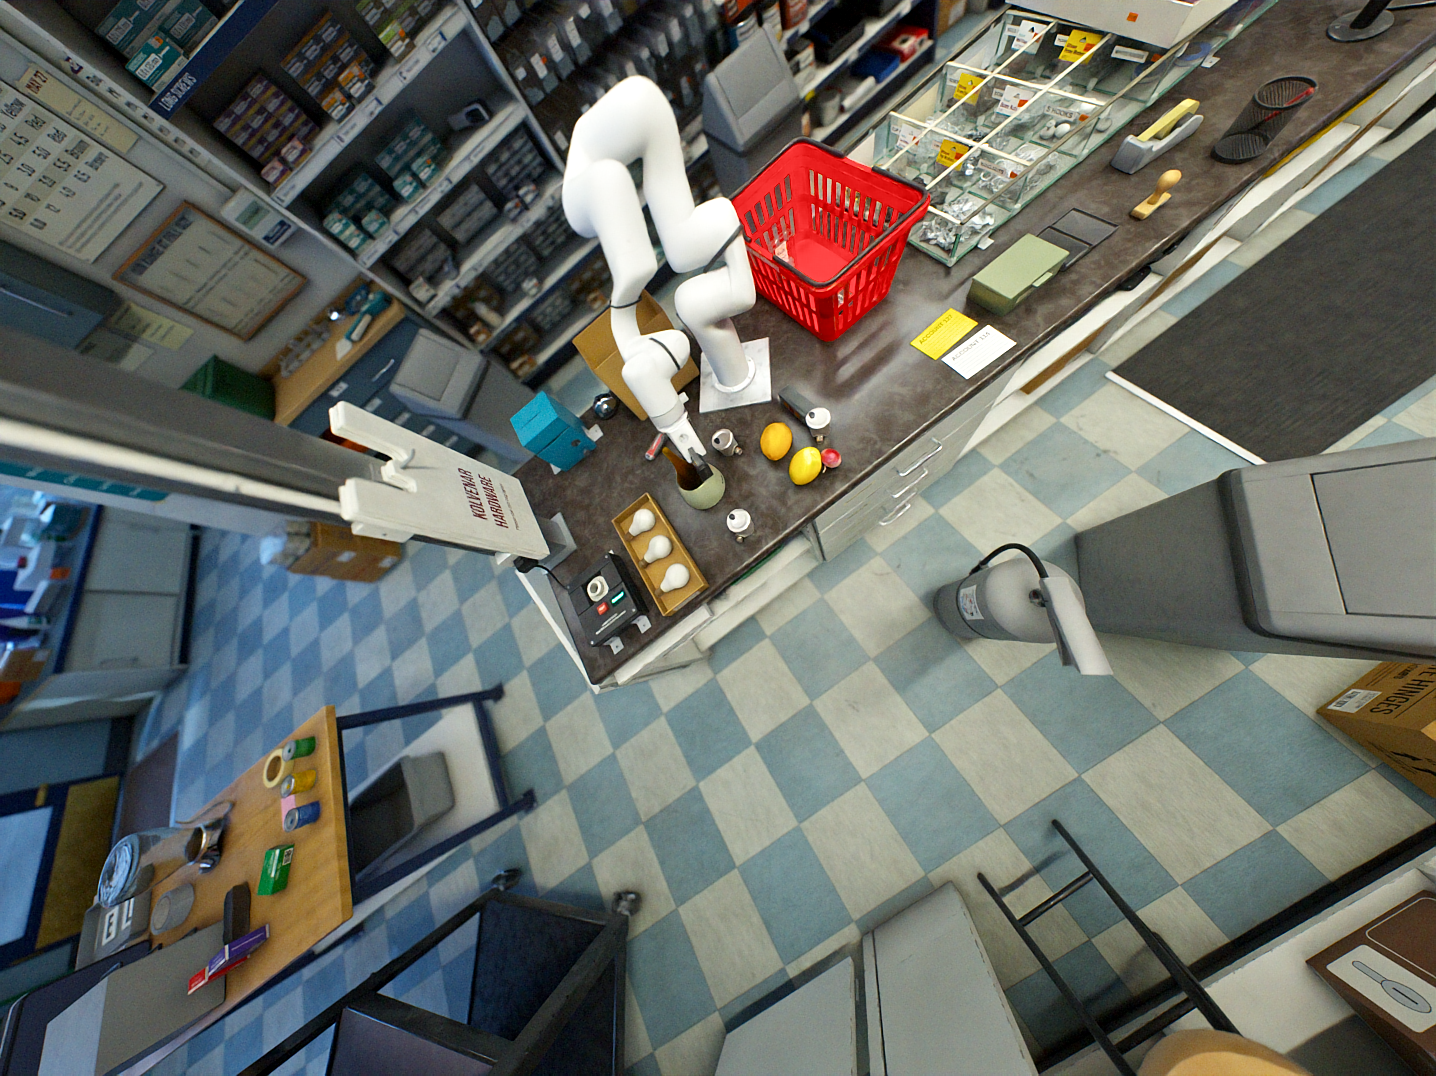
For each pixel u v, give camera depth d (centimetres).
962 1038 81.4
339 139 141.6
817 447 91.9
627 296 69.7
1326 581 68.1
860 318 98.5
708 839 148.8
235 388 179.7
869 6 207.5
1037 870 116.8
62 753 277.6
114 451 41.8
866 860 131.0
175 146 142.0
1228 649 112.4
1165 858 109.1
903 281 97.5
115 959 120.8
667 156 63.7
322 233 158.7
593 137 61.9
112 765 291.0
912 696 140.5
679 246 71.8
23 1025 105.7
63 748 279.1
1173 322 148.2
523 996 136.9
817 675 153.2
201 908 124.5
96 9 117.5
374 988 117.6
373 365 191.3
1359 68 77.0
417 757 170.5
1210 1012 67.5
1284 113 71.5
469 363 184.2
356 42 137.7
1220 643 101.6
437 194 166.2
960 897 117.2
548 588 126.4
